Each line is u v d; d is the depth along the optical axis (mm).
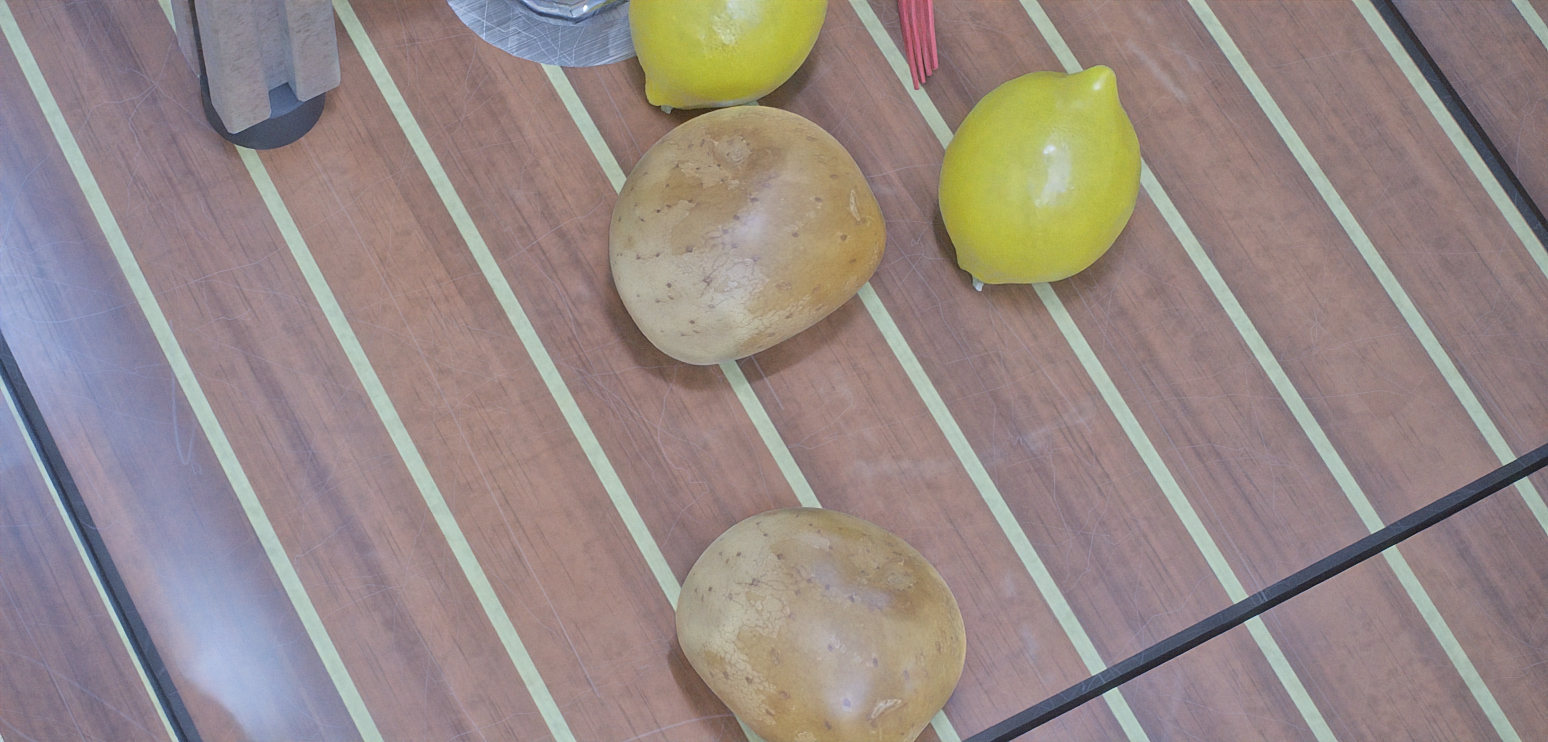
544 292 1109
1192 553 1074
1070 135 1065
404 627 1056
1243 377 1102
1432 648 1061
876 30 1157
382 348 1099
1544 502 1085
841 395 1095
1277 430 1094
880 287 1113
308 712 1043
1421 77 1155
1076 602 1065
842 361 1101
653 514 1075
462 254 1115
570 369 1097
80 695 1043
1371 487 1086
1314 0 1167
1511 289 1119
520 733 1041
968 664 1055
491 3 1157
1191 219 1128
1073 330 1108
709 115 1084
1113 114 1074
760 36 1097
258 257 1112
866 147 1136
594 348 1101
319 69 1102
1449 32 1163
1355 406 1098
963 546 1073
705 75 1104
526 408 1090
